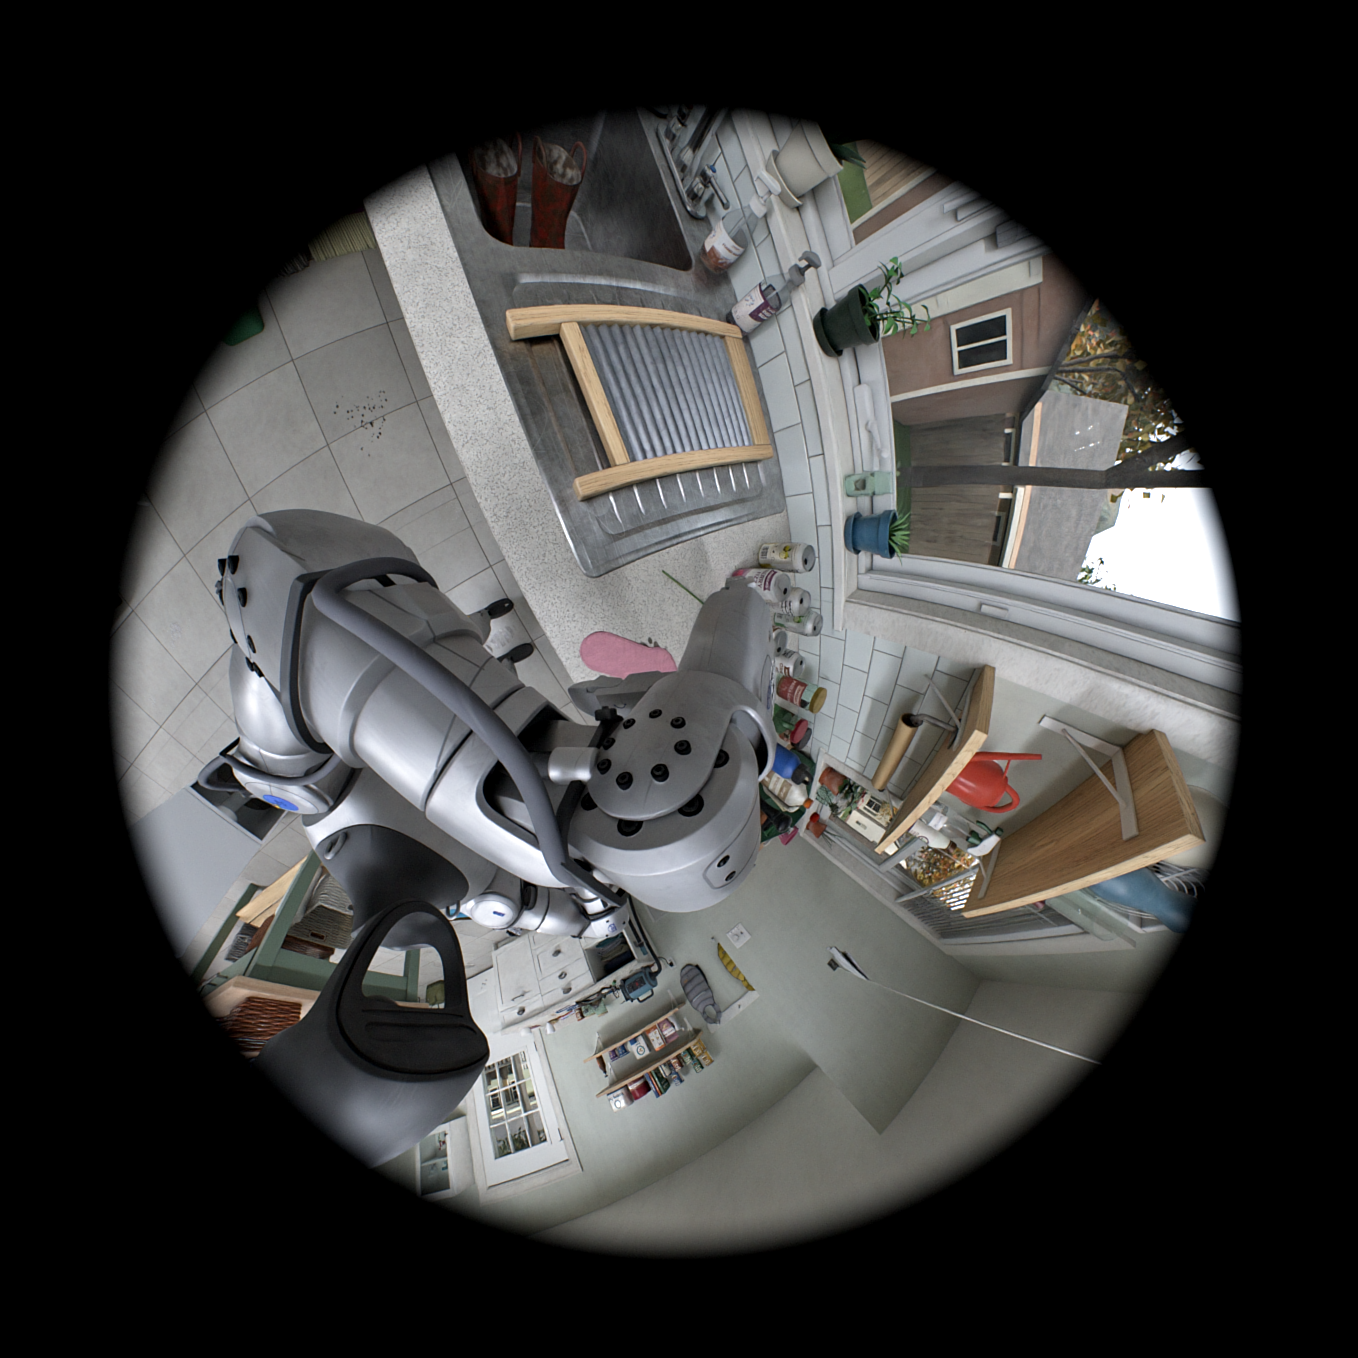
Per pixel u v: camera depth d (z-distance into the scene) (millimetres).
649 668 465
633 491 334
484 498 230
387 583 52
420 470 565
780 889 1241
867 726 641
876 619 470
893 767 497
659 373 249
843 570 479
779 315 215
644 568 391
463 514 736
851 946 838
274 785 54
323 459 318
